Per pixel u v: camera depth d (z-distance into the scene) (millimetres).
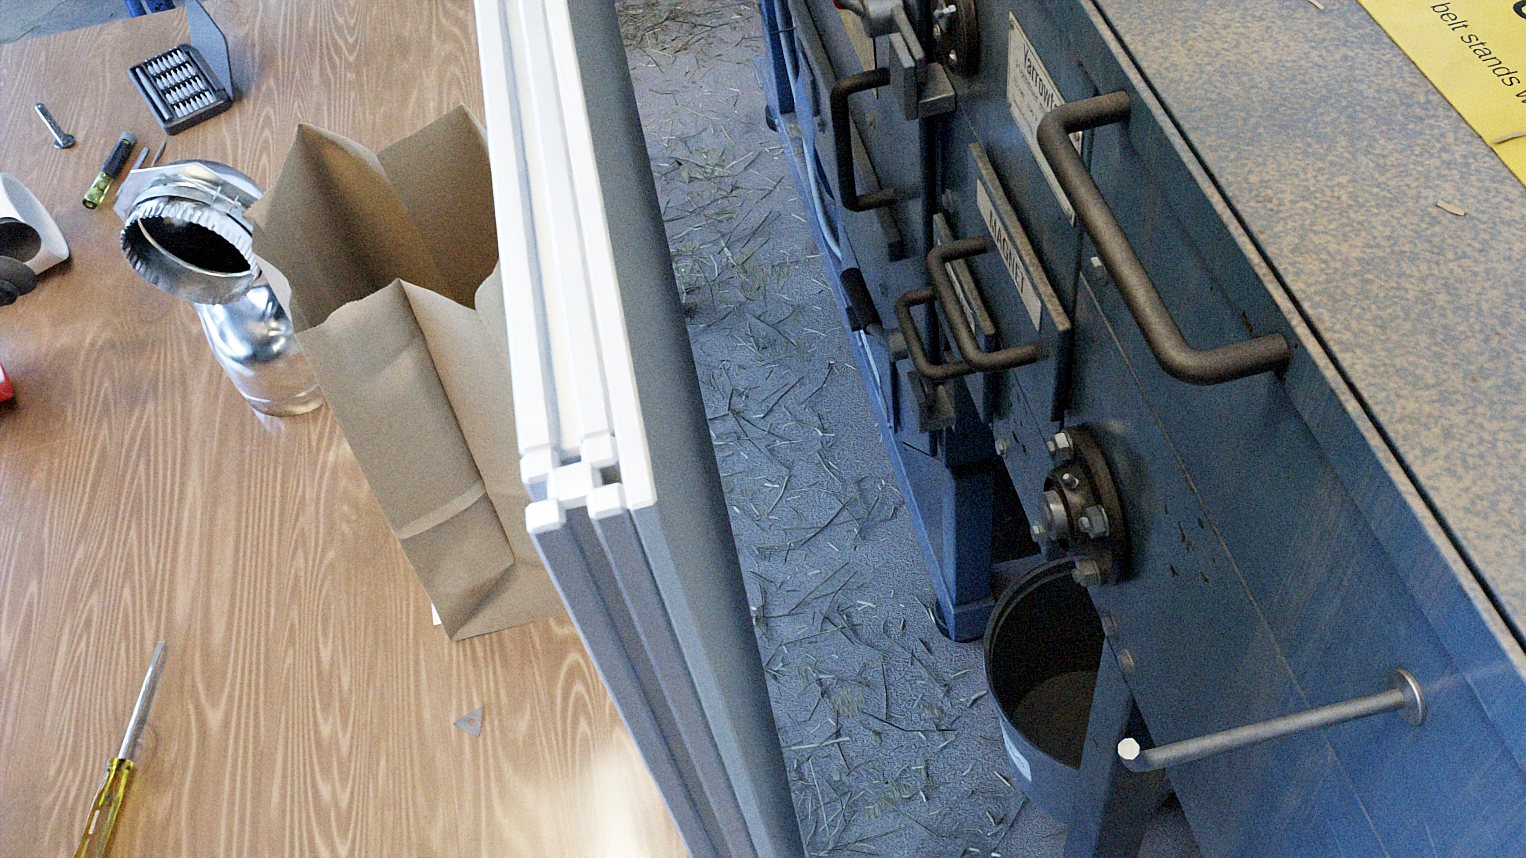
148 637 1003
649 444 263
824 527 1844
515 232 297
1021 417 977
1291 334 479
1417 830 492
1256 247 513
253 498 1080
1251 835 685
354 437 789
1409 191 514
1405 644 466
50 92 1488
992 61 820
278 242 815
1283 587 563
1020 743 1381
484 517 897
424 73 1436
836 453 1925
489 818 882
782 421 1974
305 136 849
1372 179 520
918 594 1761
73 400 1173
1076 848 1172
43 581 1048
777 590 1787
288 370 1093
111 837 902
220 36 1389
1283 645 579
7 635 1018
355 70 1454
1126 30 597
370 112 1401
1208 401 597
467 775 904
